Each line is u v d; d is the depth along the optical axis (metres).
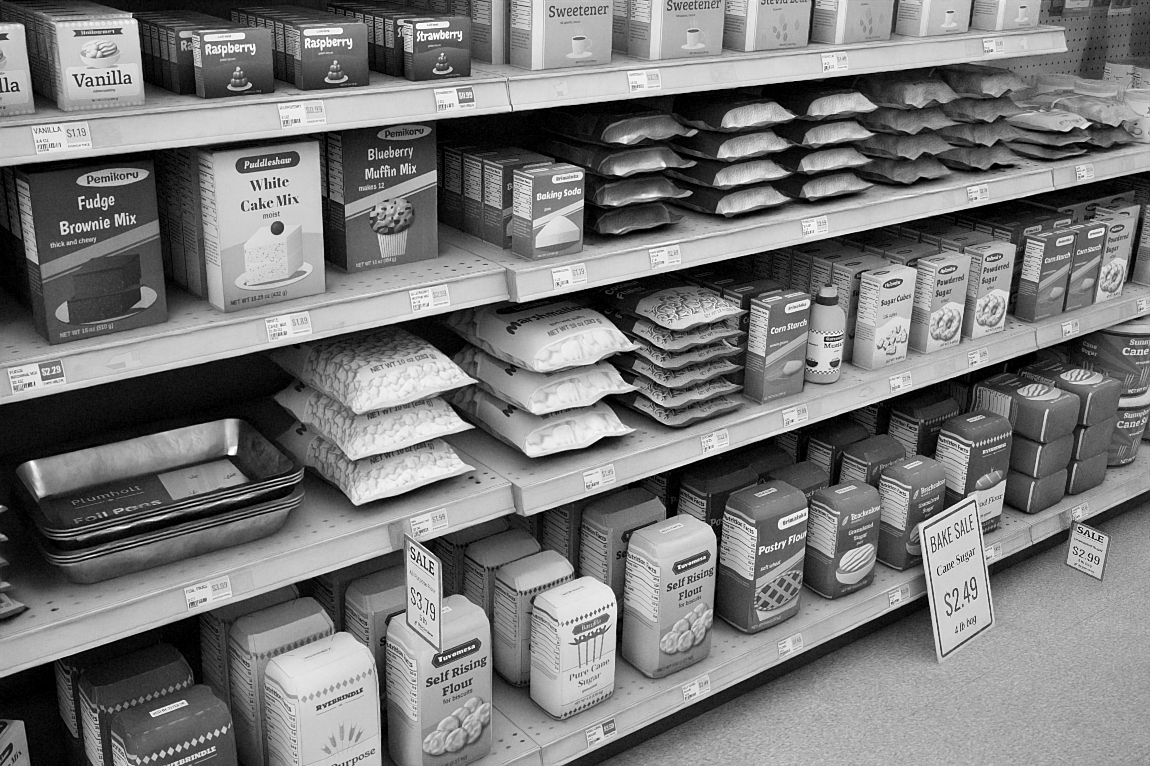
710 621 2.152
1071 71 3.247
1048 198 2.808
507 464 1.914
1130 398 2.853
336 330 1.615
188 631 2.184
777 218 2.041
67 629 1.505
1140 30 3.380
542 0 1.696
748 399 2.171
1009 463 2.696
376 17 1.648
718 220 2.019
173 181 1.592
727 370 2.087
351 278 1.695
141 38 1.539
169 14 1.578
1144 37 3.401
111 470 1.722
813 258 2.356
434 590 1.700
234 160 1.504
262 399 2.113
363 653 1.752
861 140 2.129
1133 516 3.030
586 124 1.871
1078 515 2.751
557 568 2.068
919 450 2.599
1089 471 2.781
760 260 2.463
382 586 1.909
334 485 1.805
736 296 2.146
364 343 1.802
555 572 2.062
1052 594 2.694
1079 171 2.499
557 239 1.802
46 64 1.425
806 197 2.119
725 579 2.254
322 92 1.524
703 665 2.157
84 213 1.419
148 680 1.690
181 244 1.614
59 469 1.686
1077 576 2.766
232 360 2.079
